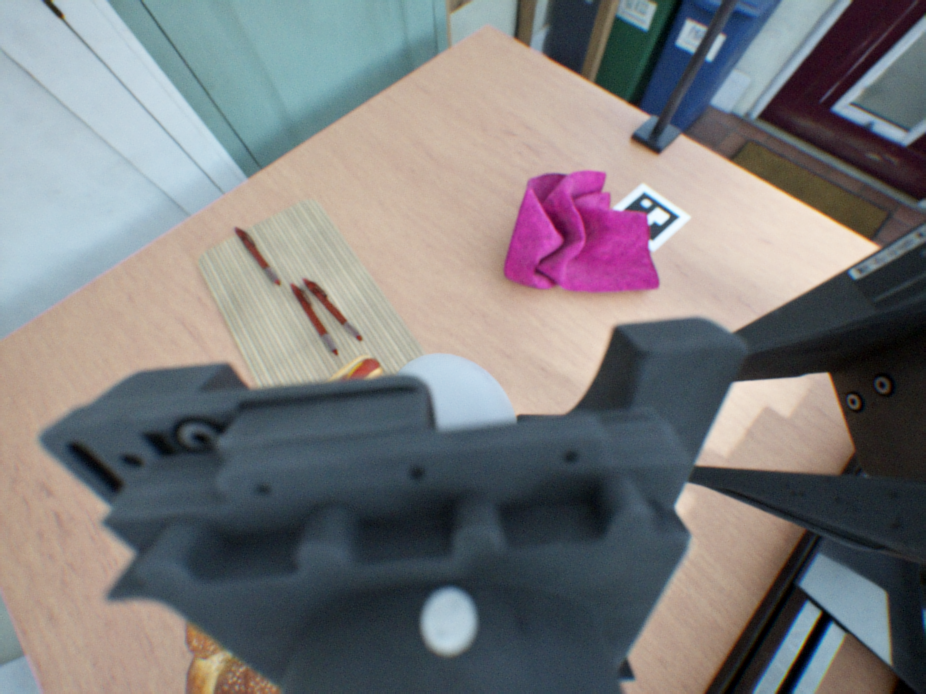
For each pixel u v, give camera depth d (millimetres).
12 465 412
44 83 416
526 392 426
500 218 520
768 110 1640
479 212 525
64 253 545
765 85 1561
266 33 550
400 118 602
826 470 385
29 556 377
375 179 555
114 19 422
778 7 1377
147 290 493
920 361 97
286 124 670
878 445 113
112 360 457
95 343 466
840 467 386
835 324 90
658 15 1355
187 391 55
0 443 422
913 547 72
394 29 689
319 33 602
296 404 50
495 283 481
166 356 456
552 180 490
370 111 611
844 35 1330
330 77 664
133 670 339
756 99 1631
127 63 452
